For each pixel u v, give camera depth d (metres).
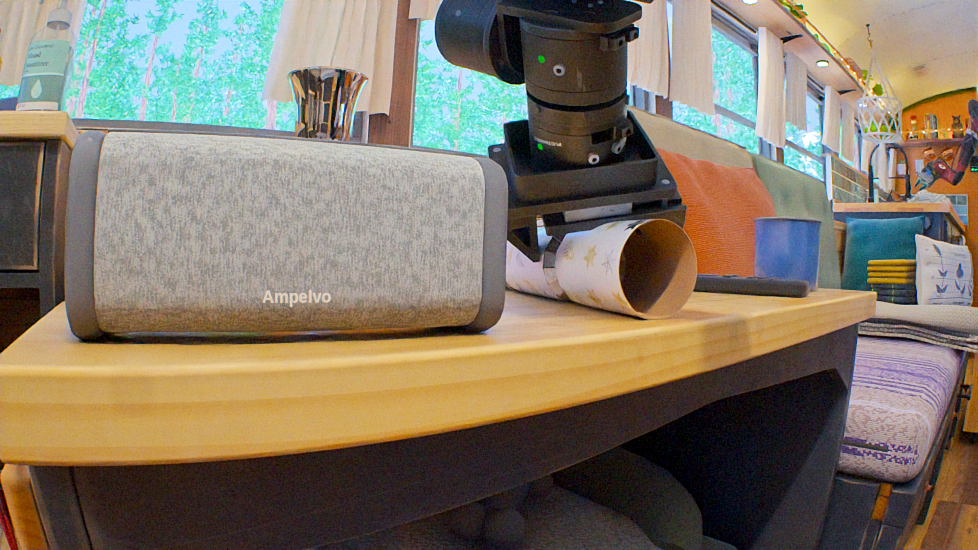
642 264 0.348
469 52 0.300
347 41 0.826
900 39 2.168
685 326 0.271
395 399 0.174
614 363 0.237
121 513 0.134
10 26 0.481
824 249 1.582
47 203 0.375
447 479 0.213
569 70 0.262
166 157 0.153
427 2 0.913
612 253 0.284
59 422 0.109
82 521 0.125
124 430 0.121
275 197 0.173
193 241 0.159
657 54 1.320
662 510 0.614
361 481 0.190
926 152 2.870
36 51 0.374
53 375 0.109
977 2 1.567
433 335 0.218
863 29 2.112
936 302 1.471
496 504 0.592
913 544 0.819
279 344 0.179
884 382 0.649
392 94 0.925
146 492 0.141
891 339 1.005
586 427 0.260
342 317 0.190
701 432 0.723
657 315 0.295
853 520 0.543
